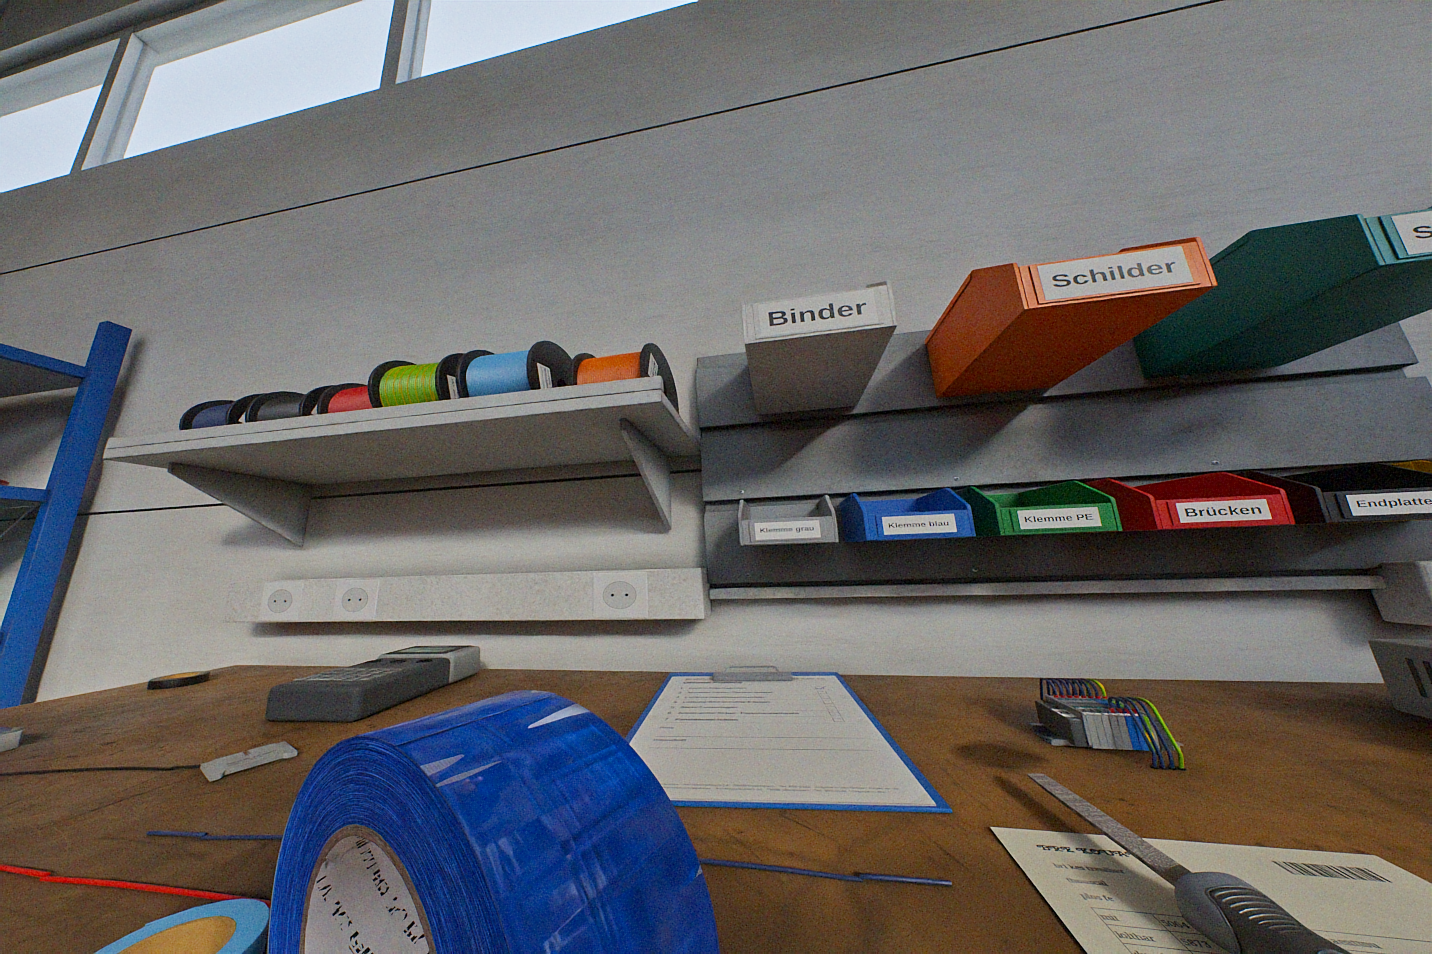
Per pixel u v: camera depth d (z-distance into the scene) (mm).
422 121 1050
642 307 802
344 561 802
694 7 957
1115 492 447
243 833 254
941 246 715
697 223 822
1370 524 497
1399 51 644
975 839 228
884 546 593
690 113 888
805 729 375
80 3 1587
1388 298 400
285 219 1066
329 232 1023
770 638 627
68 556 945
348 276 975
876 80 817
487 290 885
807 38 873
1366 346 537
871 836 233
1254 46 689
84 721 468
